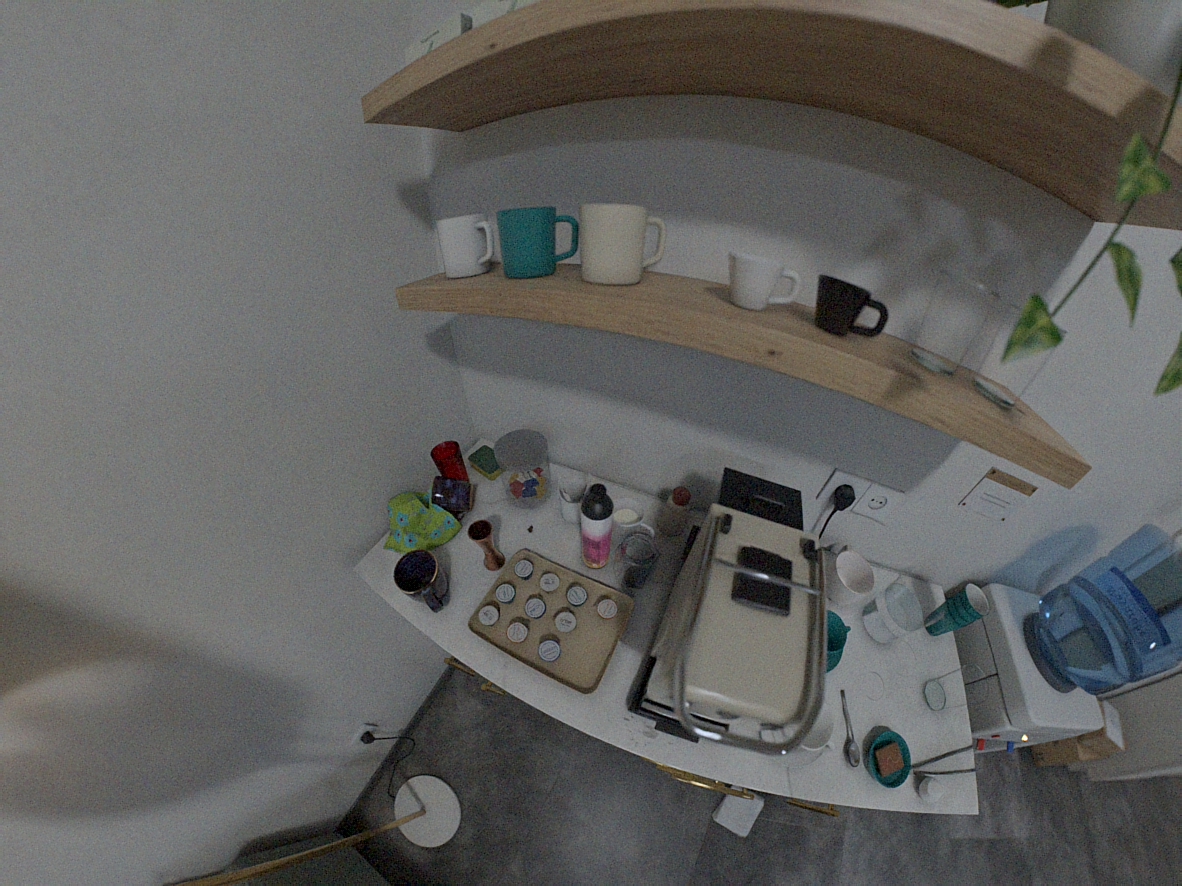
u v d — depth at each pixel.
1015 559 0.329
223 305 0.238
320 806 0.422
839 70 0.120
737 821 0.604
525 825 0.633
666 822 0.642
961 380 0.218
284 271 0.303
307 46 0.151
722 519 0.359
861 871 0.350
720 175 0.303
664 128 0.288
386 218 0.424
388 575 0.535
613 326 0.311
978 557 0.385
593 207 0.276
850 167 0.222
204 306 0.214
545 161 0.373
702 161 0.300
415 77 0.187
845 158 0.219
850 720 0.314
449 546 0.602
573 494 0.693
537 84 0.234
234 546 0.314
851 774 0.249
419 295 0.396
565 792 0.736
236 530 0.317
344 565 0.548
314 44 0.156
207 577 0.267
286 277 0.310
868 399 0.229
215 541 0.282
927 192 0.188
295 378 0.379
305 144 0.238
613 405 0.623
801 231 0.302
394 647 0.731
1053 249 0.119
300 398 0.397
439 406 0.734
